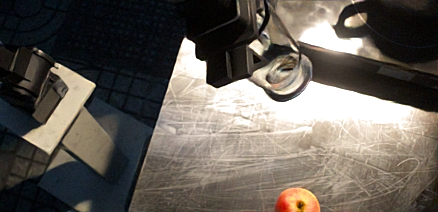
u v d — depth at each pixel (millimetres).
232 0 442
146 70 1771
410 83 838
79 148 1197
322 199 771
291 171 787
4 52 795
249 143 804
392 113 819
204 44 465
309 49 808
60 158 1652
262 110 824
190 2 421
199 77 846
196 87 839
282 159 794
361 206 766
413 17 761
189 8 431
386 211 762
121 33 1822
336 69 849
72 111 991
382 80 841
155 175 787
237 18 427
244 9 438
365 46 784
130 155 1654
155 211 767
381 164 789
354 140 804
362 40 788
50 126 981
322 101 828
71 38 1818
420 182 777
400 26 797
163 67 1777
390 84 838
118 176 1622
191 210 767
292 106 826
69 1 1883
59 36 1825
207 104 828
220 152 799
